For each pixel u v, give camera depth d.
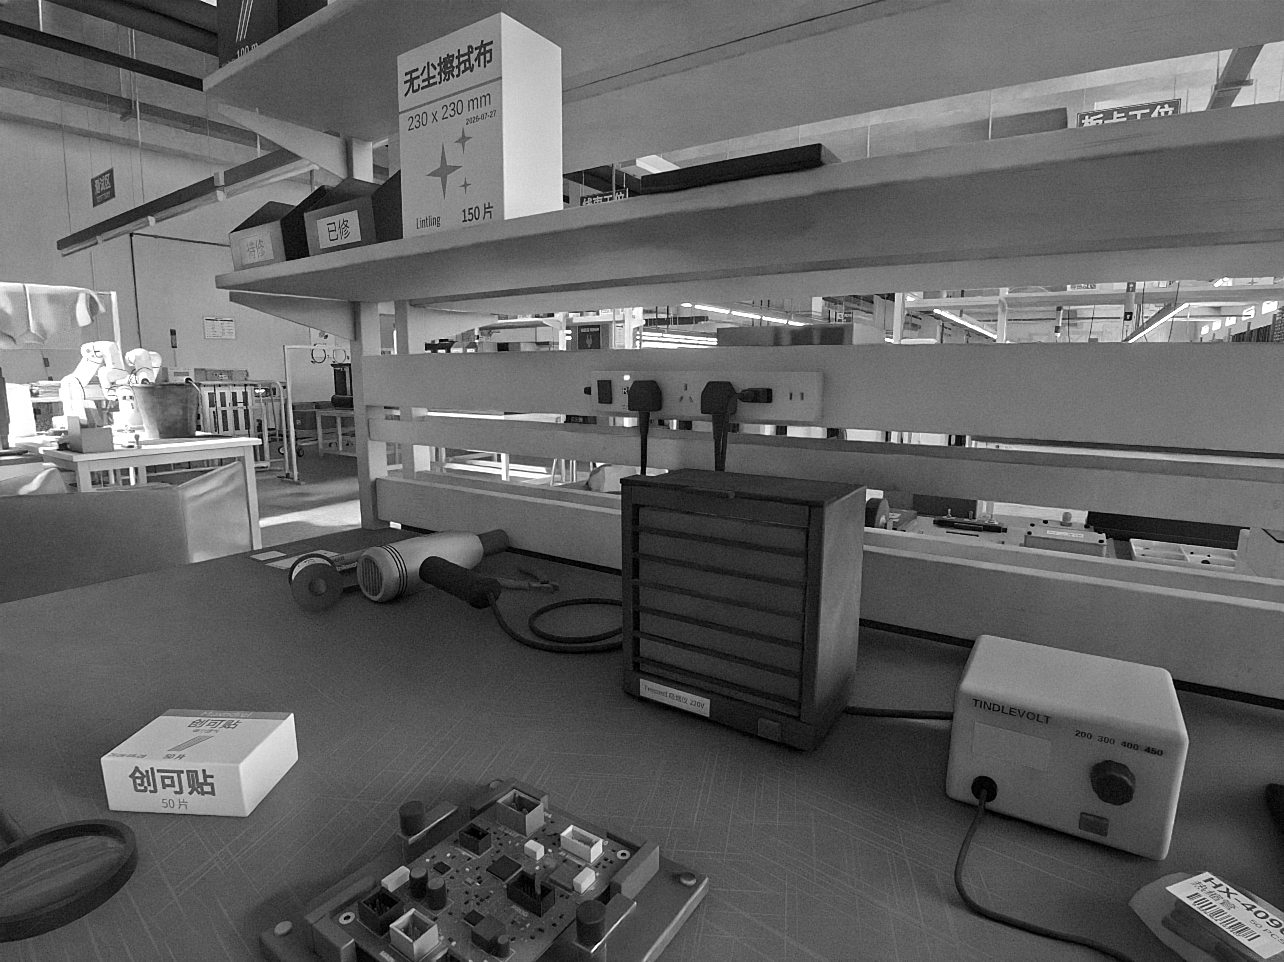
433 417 1.289
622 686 0.626
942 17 0.726
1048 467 0.616
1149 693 0.418
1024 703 0.414
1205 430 0.538
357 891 0.336
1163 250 0.631
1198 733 0.530
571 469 5.258
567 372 0.915
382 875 0.370
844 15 0.754
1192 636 0.573
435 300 1.208
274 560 1.033
